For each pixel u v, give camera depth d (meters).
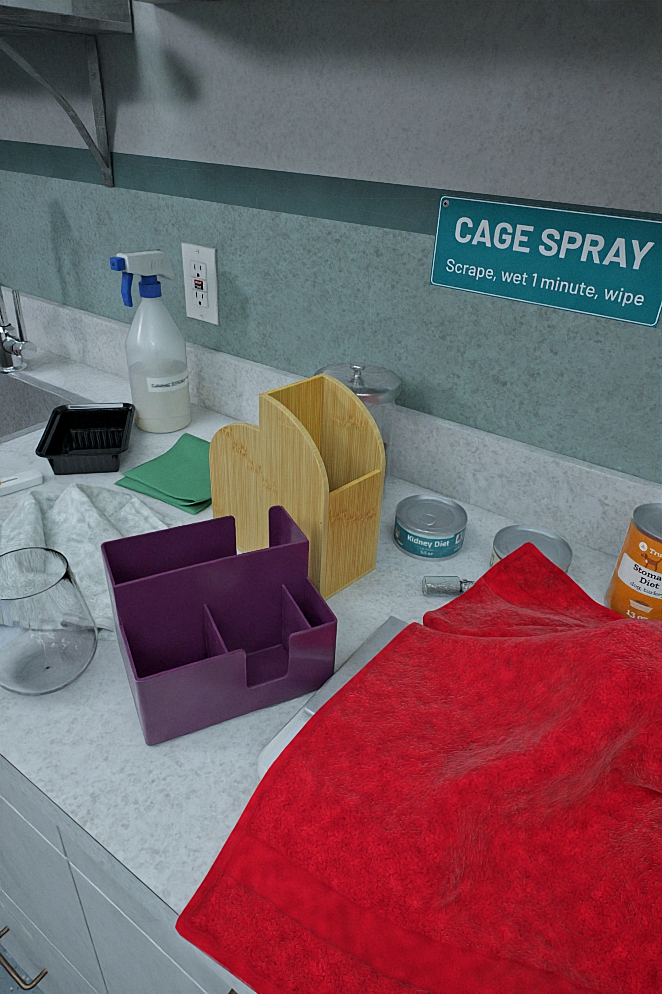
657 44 0.569
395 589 0.699
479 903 0.421
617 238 0.645
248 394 1.014
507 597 0.686
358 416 0.652
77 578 0.653
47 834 0.607
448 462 0.849
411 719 0.512
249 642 0.596
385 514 0.827
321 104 0.771
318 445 0.708
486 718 0.504
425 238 0.764
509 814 0.447
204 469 0.886
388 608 0.672
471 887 0.427
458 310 0.777
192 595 0.542
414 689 0.539
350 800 0.456
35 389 1.145
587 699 0.454
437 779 0.458
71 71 0.980
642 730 0.449
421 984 0.381
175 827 0.461
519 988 0.375
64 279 1.200
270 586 0.574
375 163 0.762
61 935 0.765
